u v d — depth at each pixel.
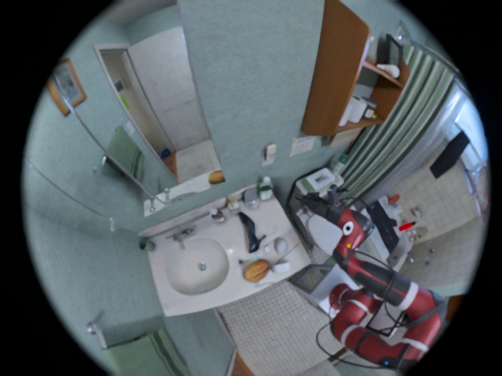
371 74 0.377
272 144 0.560
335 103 0.335
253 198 0.718
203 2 0.084
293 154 0.727
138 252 0.568
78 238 0.202
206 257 0.783
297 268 0.632
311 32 0.203
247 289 0.583
